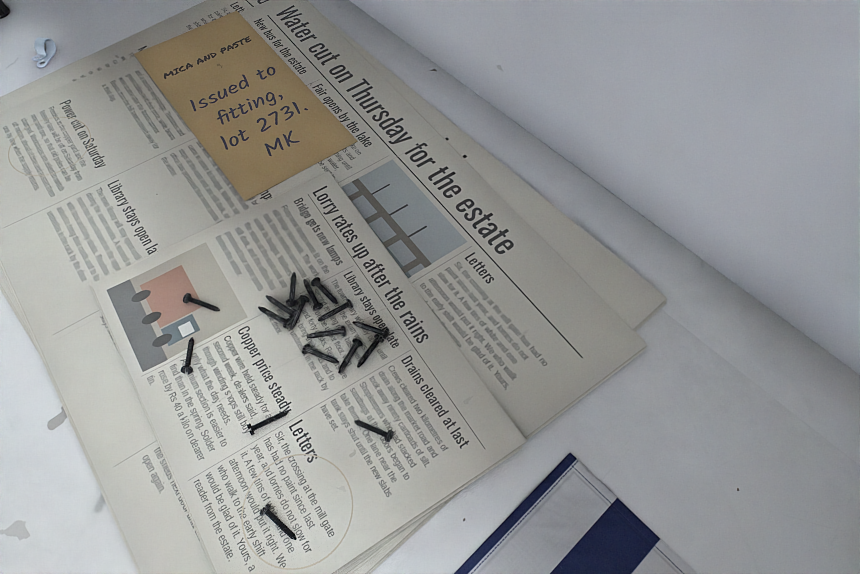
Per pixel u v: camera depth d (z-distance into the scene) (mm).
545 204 498
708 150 411
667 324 448
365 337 434
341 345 431
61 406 415
